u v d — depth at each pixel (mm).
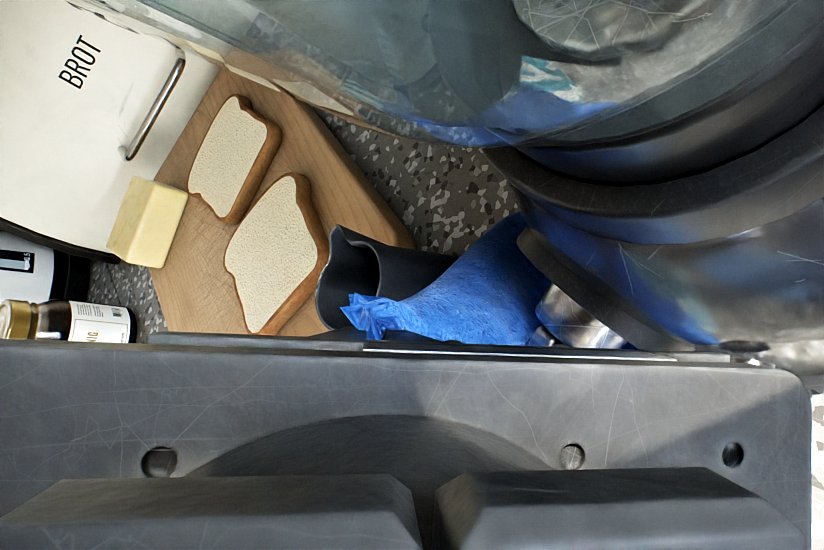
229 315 445
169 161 571
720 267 128
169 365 52
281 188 426
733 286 133
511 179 136
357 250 314
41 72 529
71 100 540
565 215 132
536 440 61
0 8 522
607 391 63
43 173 556
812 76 93
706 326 150
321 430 51
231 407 53
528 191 133
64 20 520
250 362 54
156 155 591
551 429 61
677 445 65
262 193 439
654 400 65
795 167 101
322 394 56
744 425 67
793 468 69
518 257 267
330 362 56
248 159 463
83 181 570
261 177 463
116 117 557
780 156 103
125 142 570
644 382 65
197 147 544
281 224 414
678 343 174
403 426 53
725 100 90
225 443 53
